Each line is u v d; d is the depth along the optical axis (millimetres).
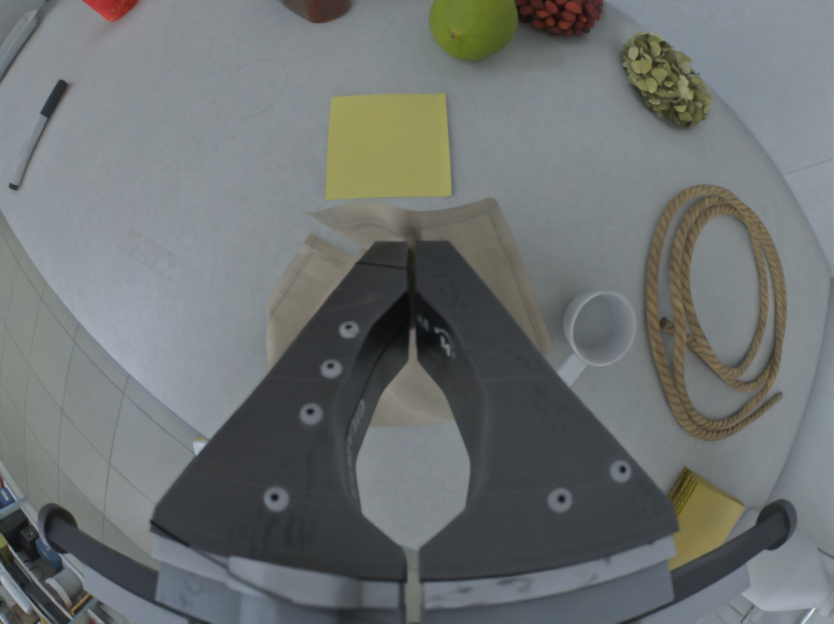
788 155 205
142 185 191
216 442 50
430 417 180
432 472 206
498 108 208
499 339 68
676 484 217
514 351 65
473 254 203
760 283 226
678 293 201
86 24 174
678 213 218
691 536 202
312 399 58
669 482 219
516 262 207
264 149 198
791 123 169
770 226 229
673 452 219
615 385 214
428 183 204
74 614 599
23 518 800
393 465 204
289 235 199
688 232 214
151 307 193
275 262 199
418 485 205
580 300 187
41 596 485
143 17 184
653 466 217
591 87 213
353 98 201
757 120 210
